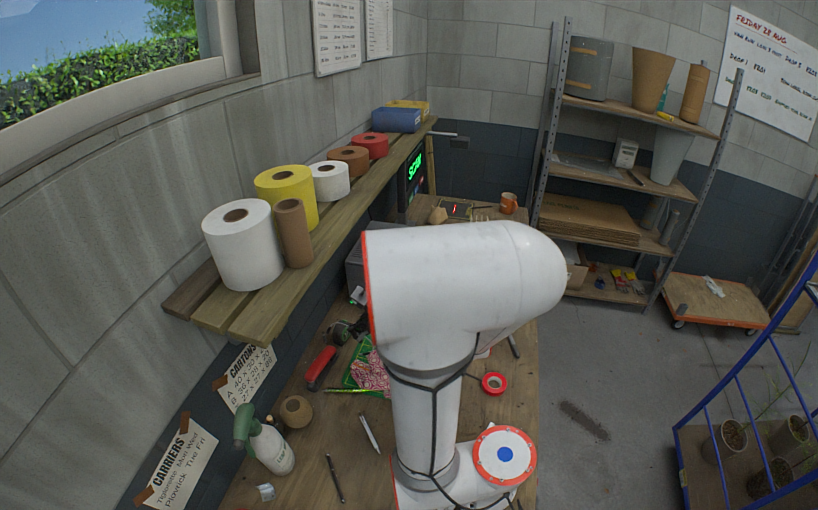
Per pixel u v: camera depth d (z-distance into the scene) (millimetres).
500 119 2091
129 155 346
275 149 693
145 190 386
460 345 314
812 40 965
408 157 1232
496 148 2216
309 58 737
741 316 1800
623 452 1345
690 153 1812
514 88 1948
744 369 1619
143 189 382
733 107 1209
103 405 319
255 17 513
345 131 1035
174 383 470
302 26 669
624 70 1673
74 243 280
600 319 2147
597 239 1944
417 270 280
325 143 920
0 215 175
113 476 310
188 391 504
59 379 252
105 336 334
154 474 395
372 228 1212
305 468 673
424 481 432
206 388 554
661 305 2233
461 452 512
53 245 249
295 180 551
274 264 486
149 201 396
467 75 1974
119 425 343
